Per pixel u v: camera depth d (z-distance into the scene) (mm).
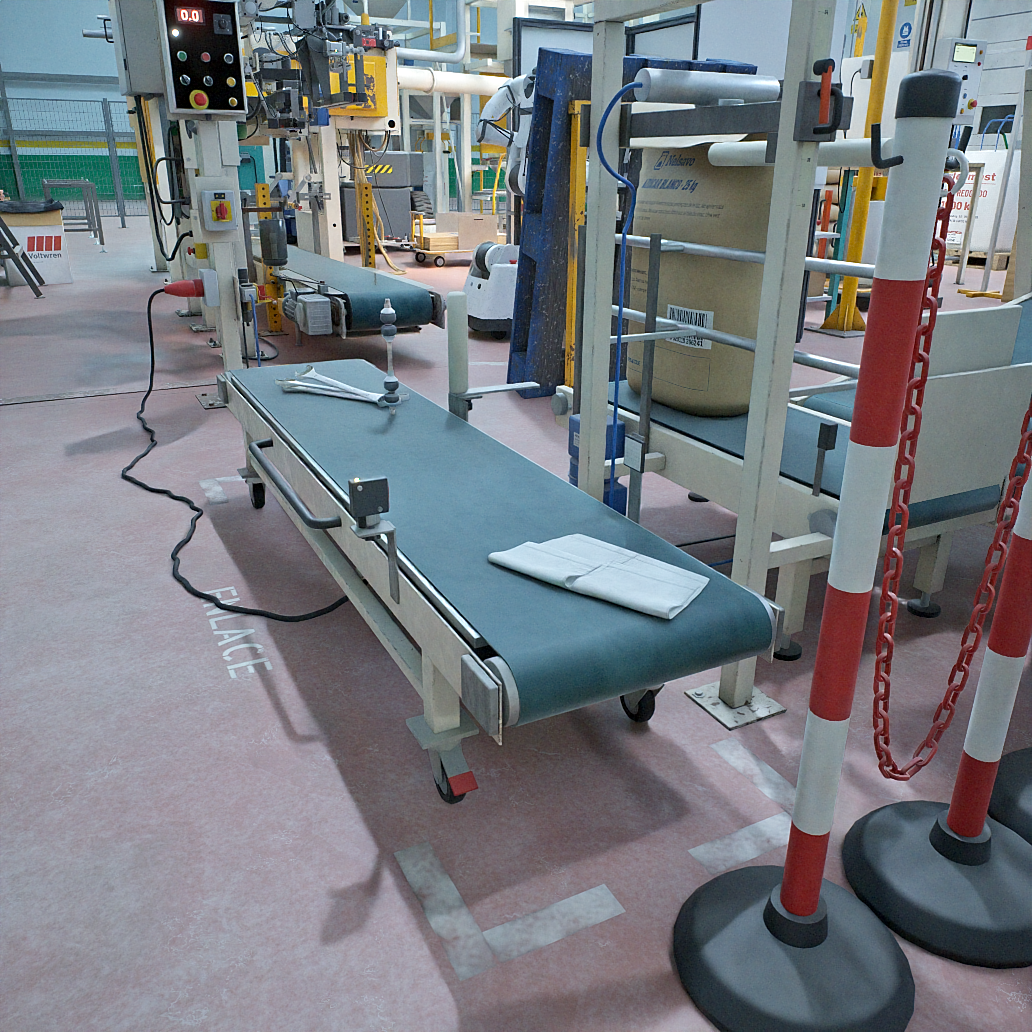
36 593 1860
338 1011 947
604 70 1504
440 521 1370
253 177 10470
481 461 1648
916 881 1062
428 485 1523
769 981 929
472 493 1487
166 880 1118
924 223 696
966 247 6762
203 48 2872
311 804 1253
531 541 1299
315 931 1045
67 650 1644
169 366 3940
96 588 1883
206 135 3047
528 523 1364
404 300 3846
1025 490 929
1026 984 983
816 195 4289
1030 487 921
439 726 1218
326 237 7042
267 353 4222
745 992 924
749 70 3121
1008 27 9923
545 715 1000
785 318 1239
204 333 4707
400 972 993
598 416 1734
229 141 3769
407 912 1073
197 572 1960
